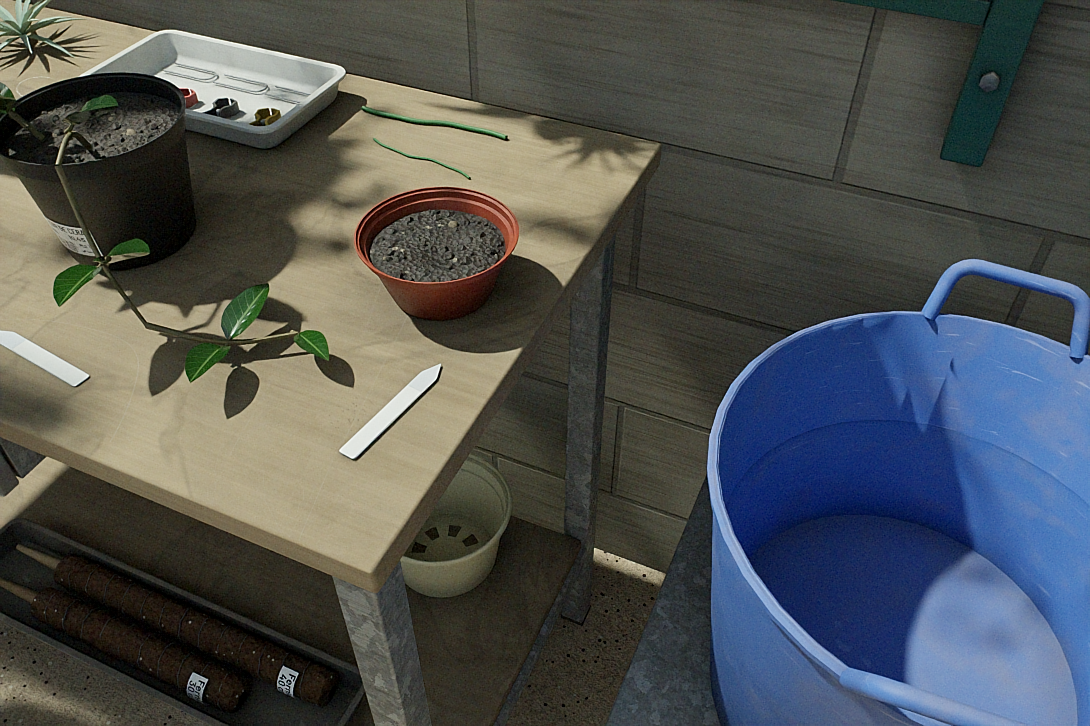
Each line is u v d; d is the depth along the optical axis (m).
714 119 0.908
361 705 1.062
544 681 1.317
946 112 0.810
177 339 0.661
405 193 0.701
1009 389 0.789
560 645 1.358
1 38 1.025
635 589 1.428
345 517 0.547
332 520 0.545
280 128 0.839
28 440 0.605
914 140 0.838
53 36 1.029
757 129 0.896
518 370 0.658
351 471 0.572
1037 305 0.893
